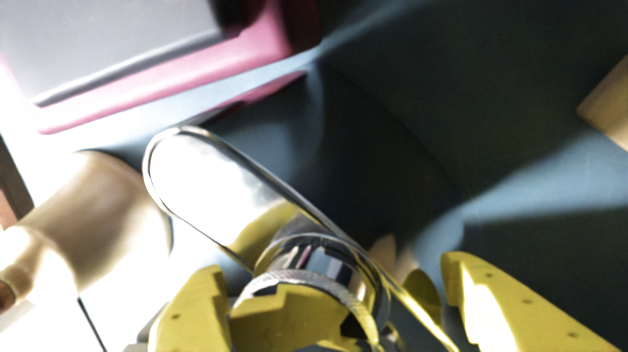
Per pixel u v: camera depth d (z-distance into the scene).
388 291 0.079
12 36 0.134
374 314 0.077
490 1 0.154
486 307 0.079
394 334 0.089
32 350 1.334
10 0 0.129
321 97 0.135
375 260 0.084
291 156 0.093
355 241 0.084
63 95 0.141
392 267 0.087
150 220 0.224
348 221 0.088
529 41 0.156
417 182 0.137
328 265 0.074
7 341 1.269
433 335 0.086
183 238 0.235
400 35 0.167
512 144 0.171
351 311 0.066
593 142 0.163
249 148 0.085
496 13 0.155
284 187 0.082
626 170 0.164
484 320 0.082
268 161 0.086
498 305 0.073
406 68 0.171
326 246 0.079
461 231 0.144
